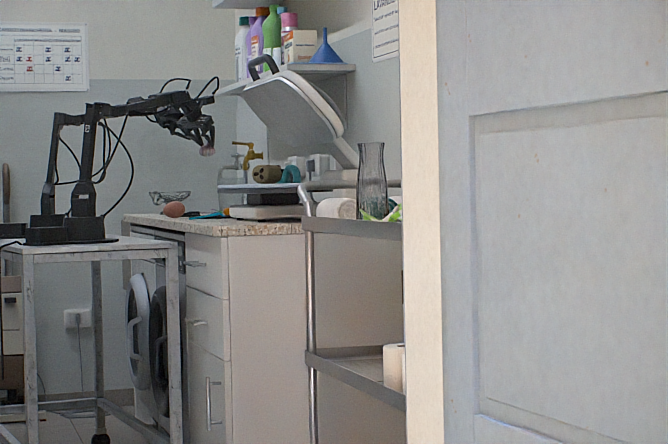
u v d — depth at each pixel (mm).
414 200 2450
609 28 1620
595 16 1650
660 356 1548
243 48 5064
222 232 3429
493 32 1910
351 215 3167
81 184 3946
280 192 3496
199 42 5815
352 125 4223
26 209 5601
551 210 1777
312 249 3328
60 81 5626
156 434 4043
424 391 2430
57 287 5650
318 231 3187
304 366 3513
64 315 5625
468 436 2031
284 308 3491
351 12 4196
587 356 1702
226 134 5864
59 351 5660
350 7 4205
